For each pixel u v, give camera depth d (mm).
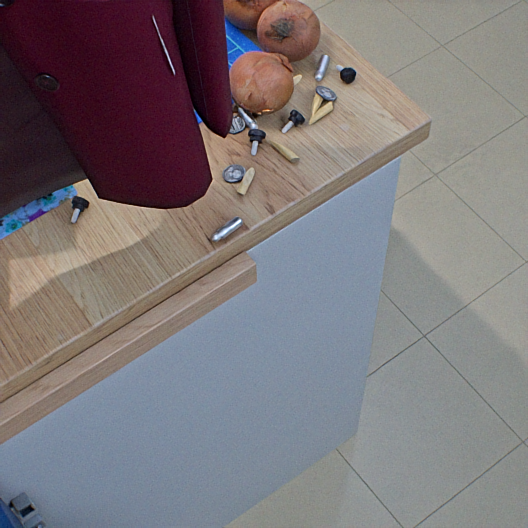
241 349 1228
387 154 1090
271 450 1608
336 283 1265
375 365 1941
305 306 1256
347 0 2509
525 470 1809
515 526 1750
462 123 2272
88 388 1000
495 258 2067
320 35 1172
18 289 990
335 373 1524
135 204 915
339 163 1064
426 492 1794
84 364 974
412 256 2076
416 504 1782
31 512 1147
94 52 747
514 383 1908
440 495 1789
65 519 1277
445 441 1848
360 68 1140
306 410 1568
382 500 1789
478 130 2259
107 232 1024
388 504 1784
